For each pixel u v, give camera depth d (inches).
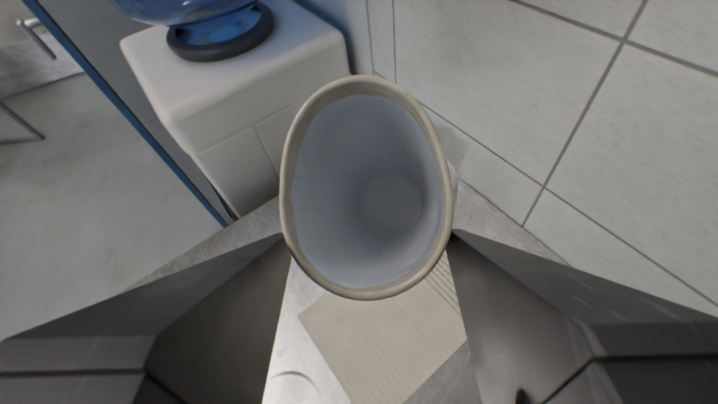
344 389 15.69
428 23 17.28
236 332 3.32
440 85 19.19
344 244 6.96
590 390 2.03
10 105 90.56
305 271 4.98
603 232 15.43
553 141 14.95
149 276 20.24
